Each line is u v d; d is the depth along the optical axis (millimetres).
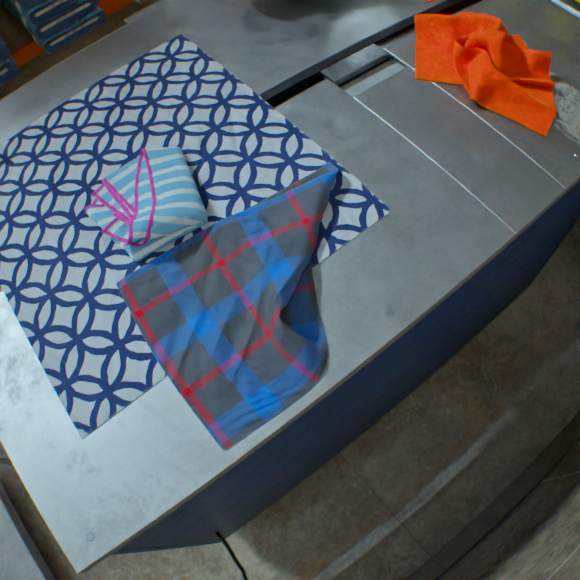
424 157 536
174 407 443
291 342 438
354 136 552
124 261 504
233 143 557
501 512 903
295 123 565
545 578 484
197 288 486
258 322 465
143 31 661
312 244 488
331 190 523
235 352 459
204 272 492
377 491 1100
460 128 551
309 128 560
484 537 850
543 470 925
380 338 457
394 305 469
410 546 1044
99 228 523
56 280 501
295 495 1108
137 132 575
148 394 449
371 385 644
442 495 1085
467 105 565
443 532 1050
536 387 1167
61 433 438
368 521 1074
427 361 850
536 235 667
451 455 1120
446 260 485
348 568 1034
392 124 557
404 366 711
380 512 1080
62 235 523
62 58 1778
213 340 464
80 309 486
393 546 1047
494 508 982
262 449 507
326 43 621
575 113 557
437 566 902
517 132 546
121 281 494
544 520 667
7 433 439
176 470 420
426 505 1079
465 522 1055
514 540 697
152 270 497
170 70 617
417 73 587
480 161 531
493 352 1211
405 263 486
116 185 531
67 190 548
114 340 471
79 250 514
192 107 585
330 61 606
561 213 689
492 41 544
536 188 513
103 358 464
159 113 585
